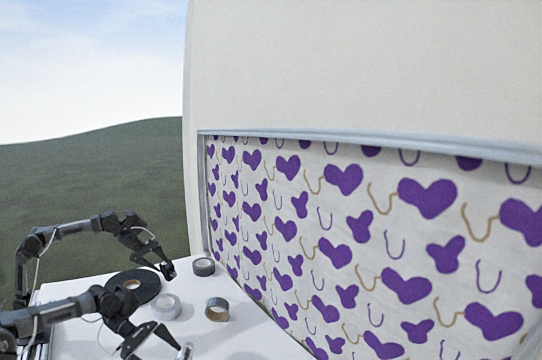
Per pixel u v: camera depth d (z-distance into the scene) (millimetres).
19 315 238
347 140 456
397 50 440
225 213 1073
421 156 366
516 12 210
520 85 244
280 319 772
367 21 485
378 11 454
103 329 643
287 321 739
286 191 694
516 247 227
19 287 441
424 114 416
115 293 503
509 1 213
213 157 1122
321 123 663
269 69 840
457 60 336
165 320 758
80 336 574
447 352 303
